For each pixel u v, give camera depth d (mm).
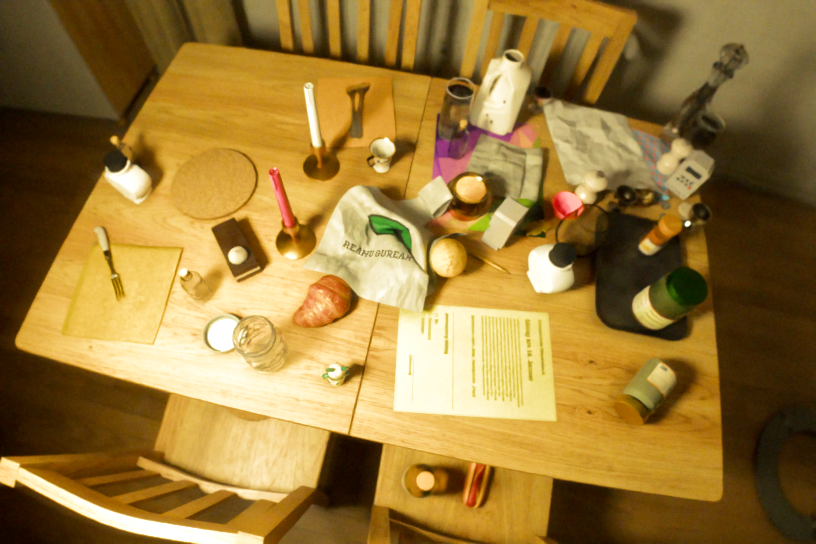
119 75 1753
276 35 1812
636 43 1356
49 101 1770
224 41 1615
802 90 1447
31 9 1309
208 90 1079
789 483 1413
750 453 1460
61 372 1498
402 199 962
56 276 858
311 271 883
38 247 1700
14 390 1461
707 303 885
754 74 1468
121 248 887
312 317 808
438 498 977
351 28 1577
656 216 970
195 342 814
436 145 1026
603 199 982
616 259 913
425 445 755
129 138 1010
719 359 1607
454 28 1500
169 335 818
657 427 778
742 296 1723
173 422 1022
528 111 1085
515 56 928
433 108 1075
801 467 1436
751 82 1501
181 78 1096
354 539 1329
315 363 807
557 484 1413
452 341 833
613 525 1362
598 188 897
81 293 843
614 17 1022
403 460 1009
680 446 764
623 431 774
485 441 761
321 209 944
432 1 1419
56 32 1401
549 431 771
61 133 1952
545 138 1050
